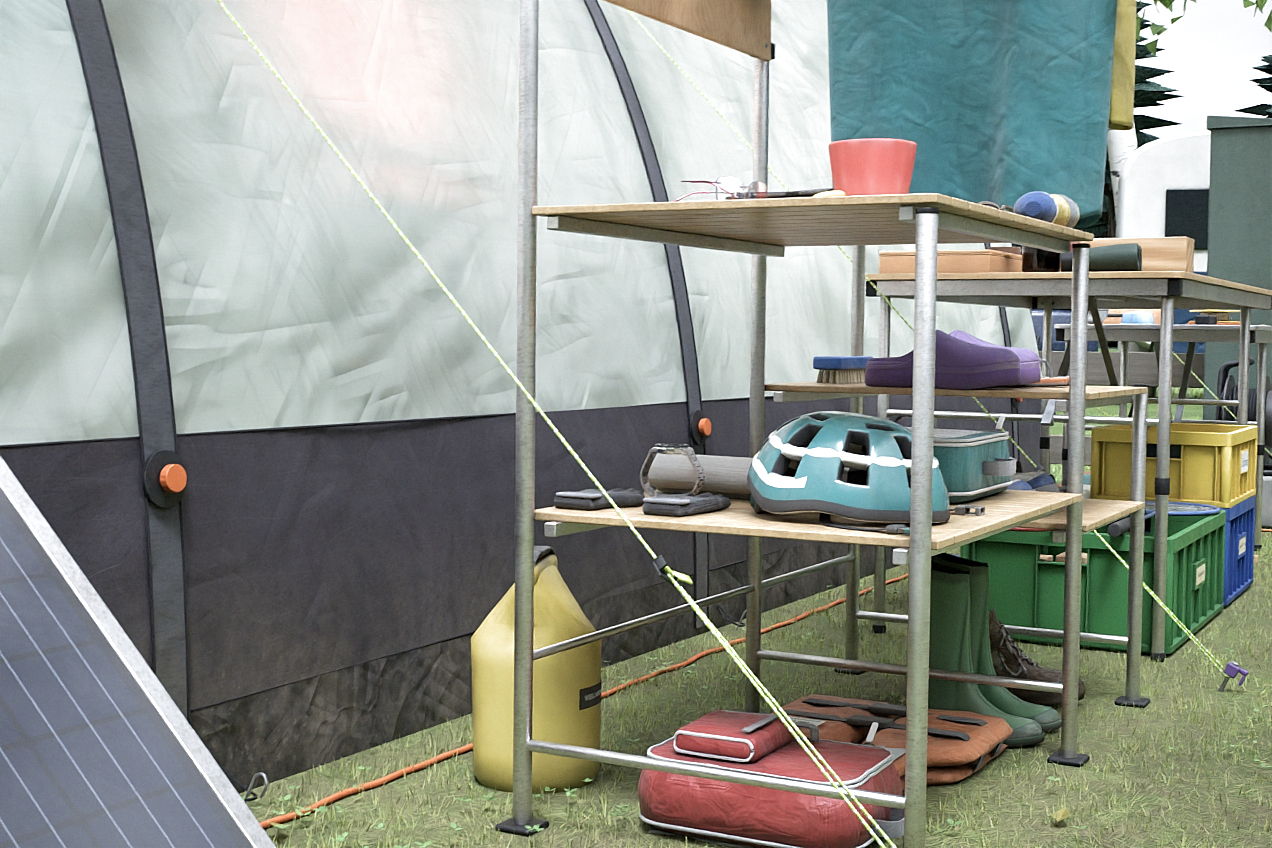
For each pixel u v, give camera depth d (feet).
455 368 8.227
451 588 8.015
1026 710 7.841
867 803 5.520
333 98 7.765
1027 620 10.148
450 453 8.106
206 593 6.470
